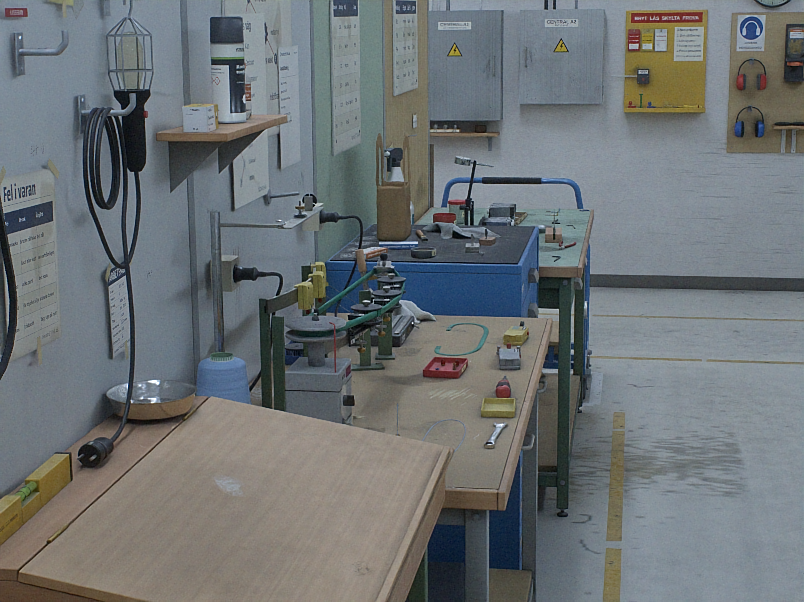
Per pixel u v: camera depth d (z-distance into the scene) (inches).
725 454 219.62
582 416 240.68
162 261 105.34
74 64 88.07
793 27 332.82
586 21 335.34
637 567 175.58
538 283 187.61
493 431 112.50
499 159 350.43
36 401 83.55
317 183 156.44
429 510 85.77
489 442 109.24
